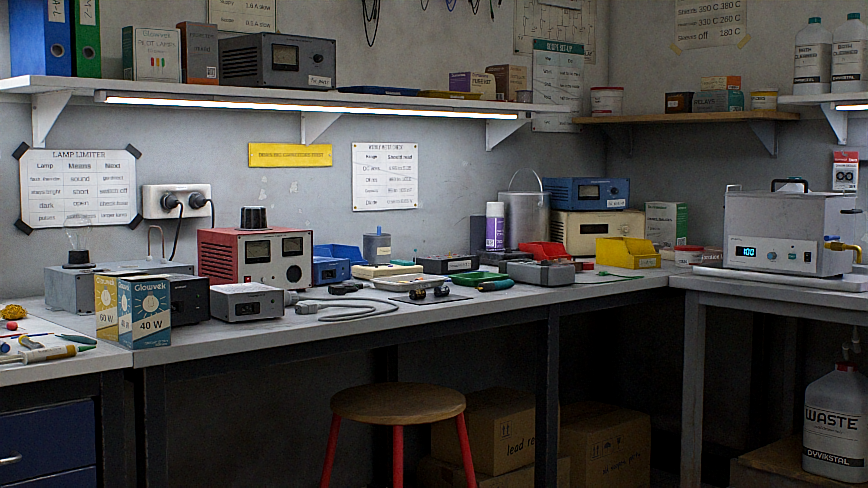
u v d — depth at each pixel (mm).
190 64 2119
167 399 2285
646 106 3211
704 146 3053
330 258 2302
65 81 1817
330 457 2129
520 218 2819
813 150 2782
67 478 1440
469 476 2142
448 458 2658
